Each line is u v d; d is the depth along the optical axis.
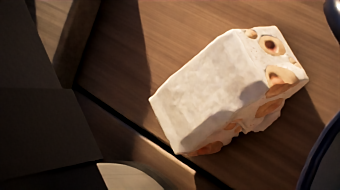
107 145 0.290
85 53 0.303
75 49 0.296
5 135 0.055
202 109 0.231
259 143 0.242
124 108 0.285
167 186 0.259
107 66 0.294
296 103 0.234
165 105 0.243
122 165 0.266
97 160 0.073
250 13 0.249
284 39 0.235
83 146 0.068
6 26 0.066
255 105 0.224
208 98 0.230
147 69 0.279
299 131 0.232
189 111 0.235
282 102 0.234
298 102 0.234
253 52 0.223
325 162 0.144
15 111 0.058
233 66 0.223
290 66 0.226
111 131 0.289
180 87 0.238
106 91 0.293
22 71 0.065
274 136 0.239
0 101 0.057
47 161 0.059
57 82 0.071
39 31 0.298
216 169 0.253
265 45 0.229
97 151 0.070
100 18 0.299
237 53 0.223
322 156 0.139
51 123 0.064
